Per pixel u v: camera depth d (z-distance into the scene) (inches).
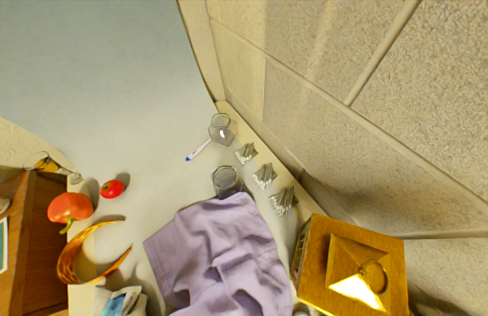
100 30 13.05
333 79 8.35
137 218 16.43
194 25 17.14
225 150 20.13
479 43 4.08
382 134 7.69
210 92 24.65
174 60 17.69
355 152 9.51
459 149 5.47
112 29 13.38
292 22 8.71
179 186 17.99
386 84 6.43
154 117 20.20
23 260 13.79
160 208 16.81
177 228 15.49
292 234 14.66
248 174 18.17
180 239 15.02
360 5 5.85
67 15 11.58
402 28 5.24
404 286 6.98
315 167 14.08
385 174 8.51
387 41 5.80
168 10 14.37
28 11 10.56
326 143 11.31
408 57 5.45
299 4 7.84
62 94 14.72
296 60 9.84
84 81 14.90
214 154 19.93
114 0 12.27
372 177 9.34
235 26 13.62
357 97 7.74
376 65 6.48
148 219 16.30
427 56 5.04
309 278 7.88
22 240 14.47
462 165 5.61
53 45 12.27
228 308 11.61
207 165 19.17
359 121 8.33
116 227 16.09
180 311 11.96
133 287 12.94
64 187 21.84
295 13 8.28
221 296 12.57
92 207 16.78
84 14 11.98
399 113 6.54
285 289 12.46
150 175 19.00
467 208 6.08
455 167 5.81
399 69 5.83
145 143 20.34
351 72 7.38
